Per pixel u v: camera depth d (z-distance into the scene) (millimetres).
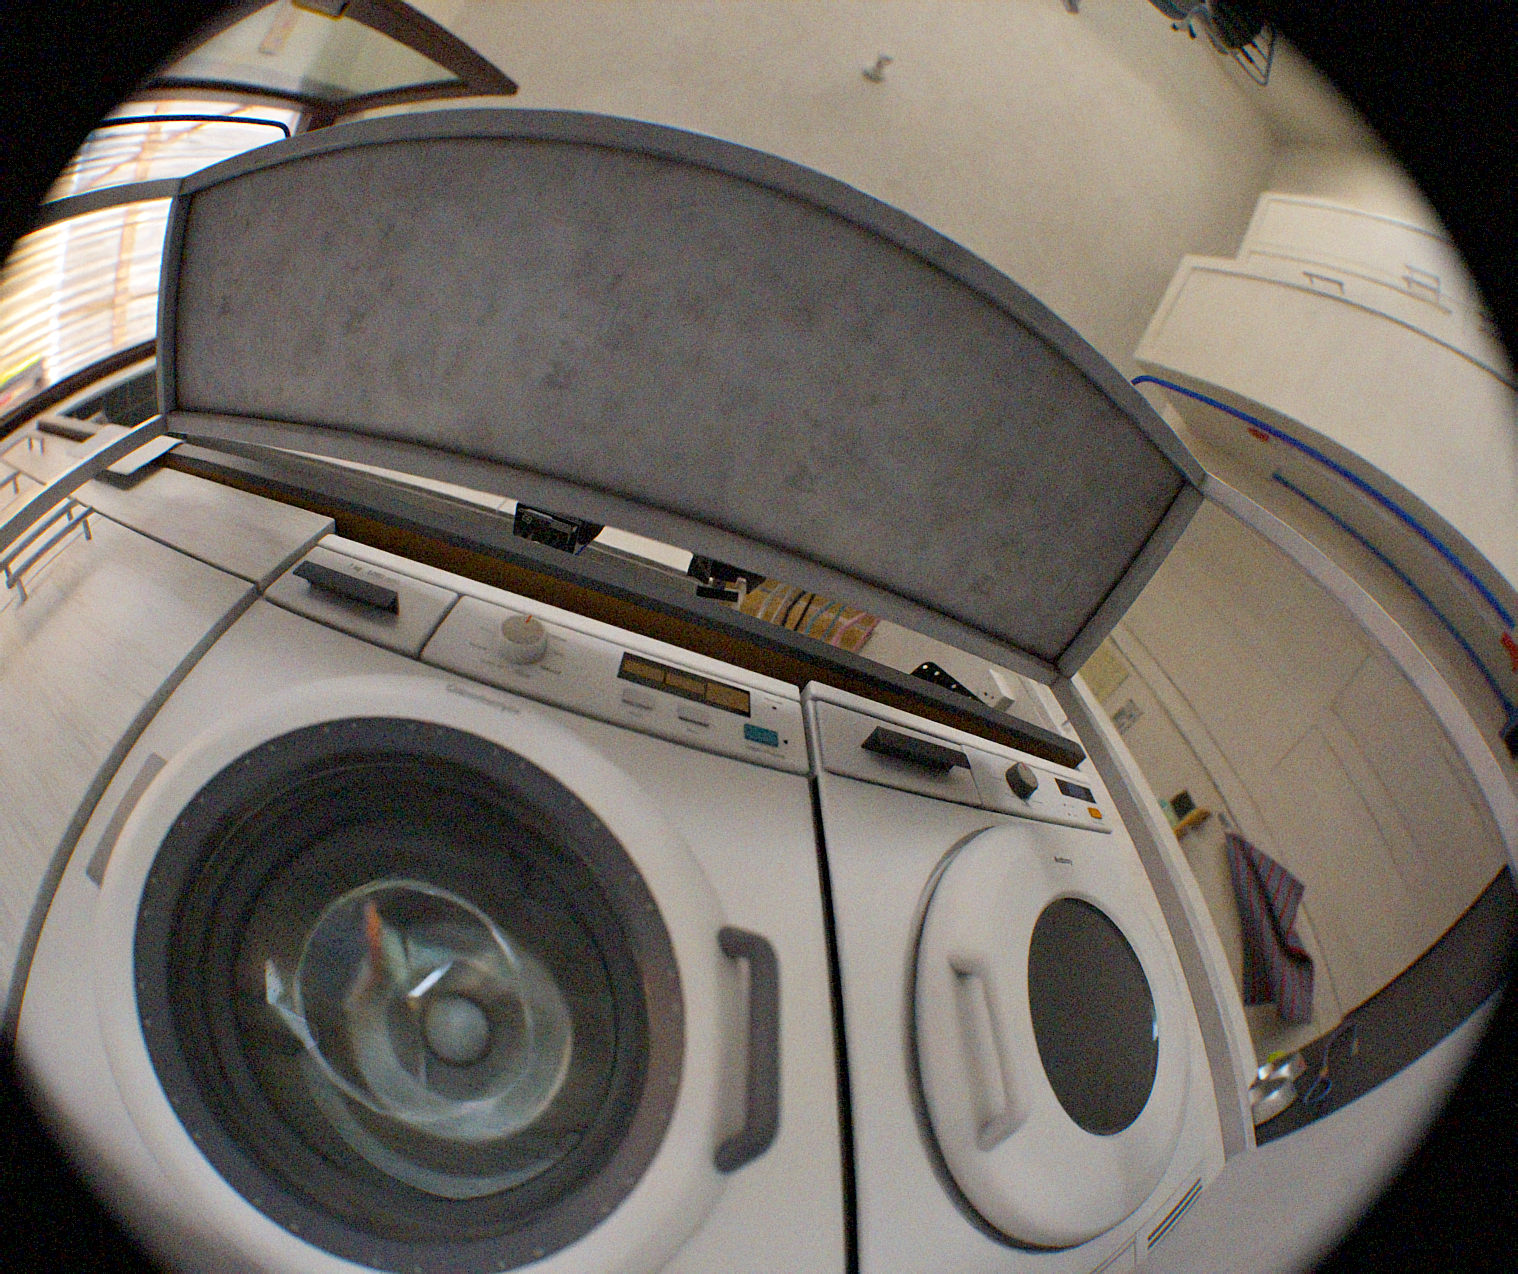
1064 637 498
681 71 794
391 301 261
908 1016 312
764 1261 141
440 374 314
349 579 362
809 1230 164
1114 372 279
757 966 233
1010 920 360
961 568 444
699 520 418
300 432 304
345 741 268
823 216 247
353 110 468
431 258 244
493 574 508
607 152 207
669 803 394
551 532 650
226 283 184
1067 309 1333
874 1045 277
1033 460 365
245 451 834
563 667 445
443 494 1024
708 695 500
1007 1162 182
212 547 313
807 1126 228
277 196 146
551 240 253
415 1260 66
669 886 292
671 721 454
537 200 228
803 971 324
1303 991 459
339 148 138
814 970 327
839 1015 303
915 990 333
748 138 1015
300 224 179
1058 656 517
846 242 260
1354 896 444
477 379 322
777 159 204
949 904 366
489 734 318
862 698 588
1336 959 414
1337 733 670
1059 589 455
